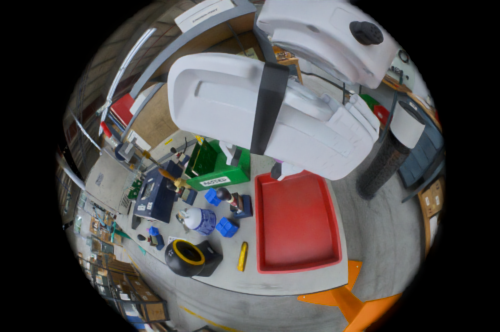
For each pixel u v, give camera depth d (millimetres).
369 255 490
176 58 216
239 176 348
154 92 426
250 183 369
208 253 258
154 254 336
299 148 94
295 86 58
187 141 745
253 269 222
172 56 180
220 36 218
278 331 325
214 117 84
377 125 59
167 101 508
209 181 371
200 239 318
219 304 687
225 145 118
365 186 751
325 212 234
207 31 138
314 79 2681
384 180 516
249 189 358
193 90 65
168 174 396
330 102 74
